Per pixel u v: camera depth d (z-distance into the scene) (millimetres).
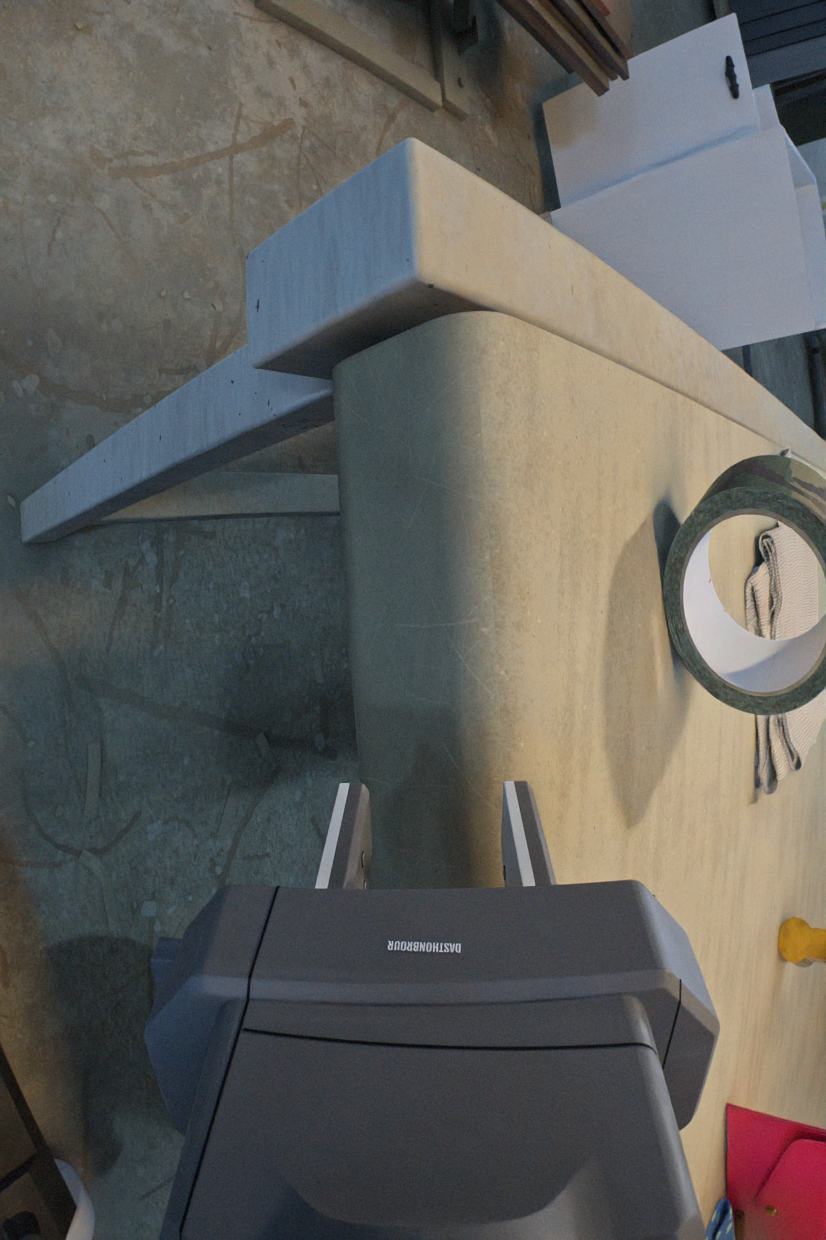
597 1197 81
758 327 1638
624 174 1818
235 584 1152
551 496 267
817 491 314
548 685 261
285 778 1225
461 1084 98
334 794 1318
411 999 111
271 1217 78
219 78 1108
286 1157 86
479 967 115
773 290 1584
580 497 287
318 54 1302
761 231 1559
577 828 279
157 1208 947
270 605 1211
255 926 122
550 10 1208
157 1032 114
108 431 966
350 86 1378
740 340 1679
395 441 262
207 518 901
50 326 885
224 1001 111
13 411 845
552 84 2148
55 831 882
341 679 1342
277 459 1228
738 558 493
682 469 394
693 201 1648
